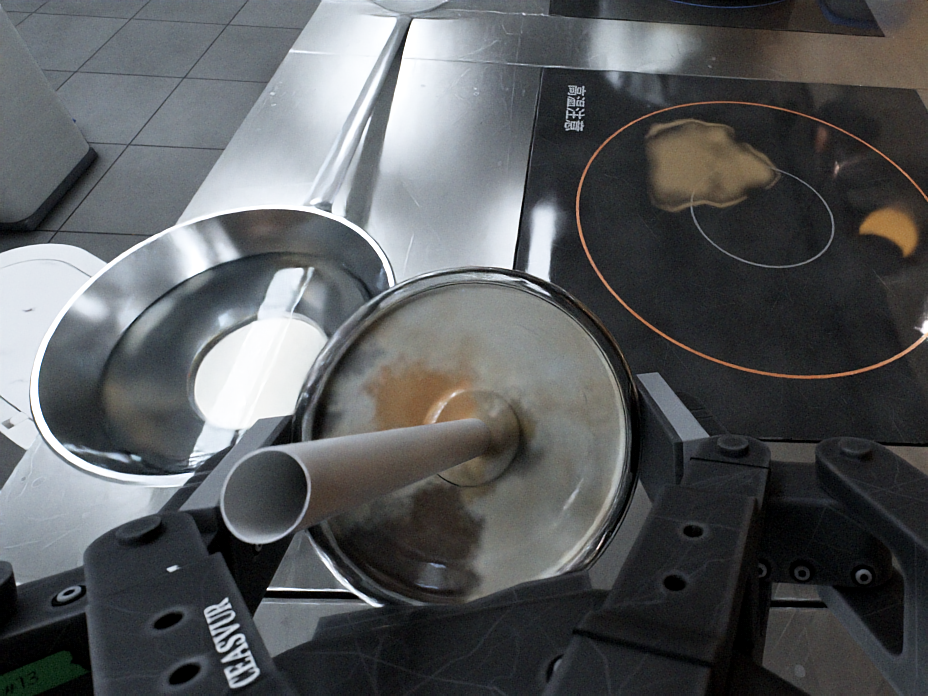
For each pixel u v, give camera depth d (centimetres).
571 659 5.1
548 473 12.4
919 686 7.7
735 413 33.2
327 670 6.1
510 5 61.1
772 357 35.7
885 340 37.0
